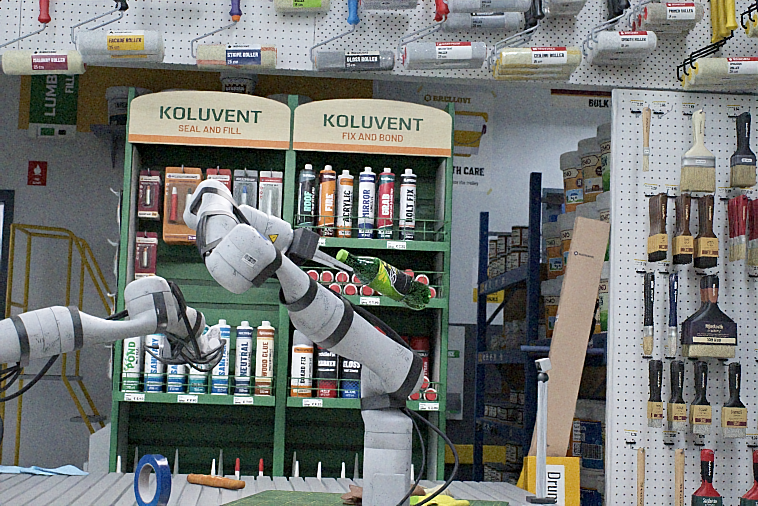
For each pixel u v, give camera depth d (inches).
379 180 162.46
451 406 334.99
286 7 166.47
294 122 165.58
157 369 158.02
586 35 171.73
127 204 163.58
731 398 164.59
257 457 173.18
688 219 164.10
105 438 185.51
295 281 92.24
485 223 291.68
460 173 342.50
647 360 168.33
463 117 343.88
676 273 164.61
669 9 164.37
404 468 99.09
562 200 233.84
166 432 172.55
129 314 103.07
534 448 166.57
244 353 161.61
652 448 167.61
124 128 324.20
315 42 168.84
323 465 173.76
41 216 333.19
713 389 168.90
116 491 123.96
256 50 164.76
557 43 171.33
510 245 275.05
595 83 171.26
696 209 170.82
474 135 343.69
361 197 161.78
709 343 163.88
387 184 161.72
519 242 258.81
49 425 328.78
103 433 185.55
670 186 170.79
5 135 334.28
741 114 167.97
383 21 169.78
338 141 165.79
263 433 173.52
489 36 170.71
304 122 165.67
